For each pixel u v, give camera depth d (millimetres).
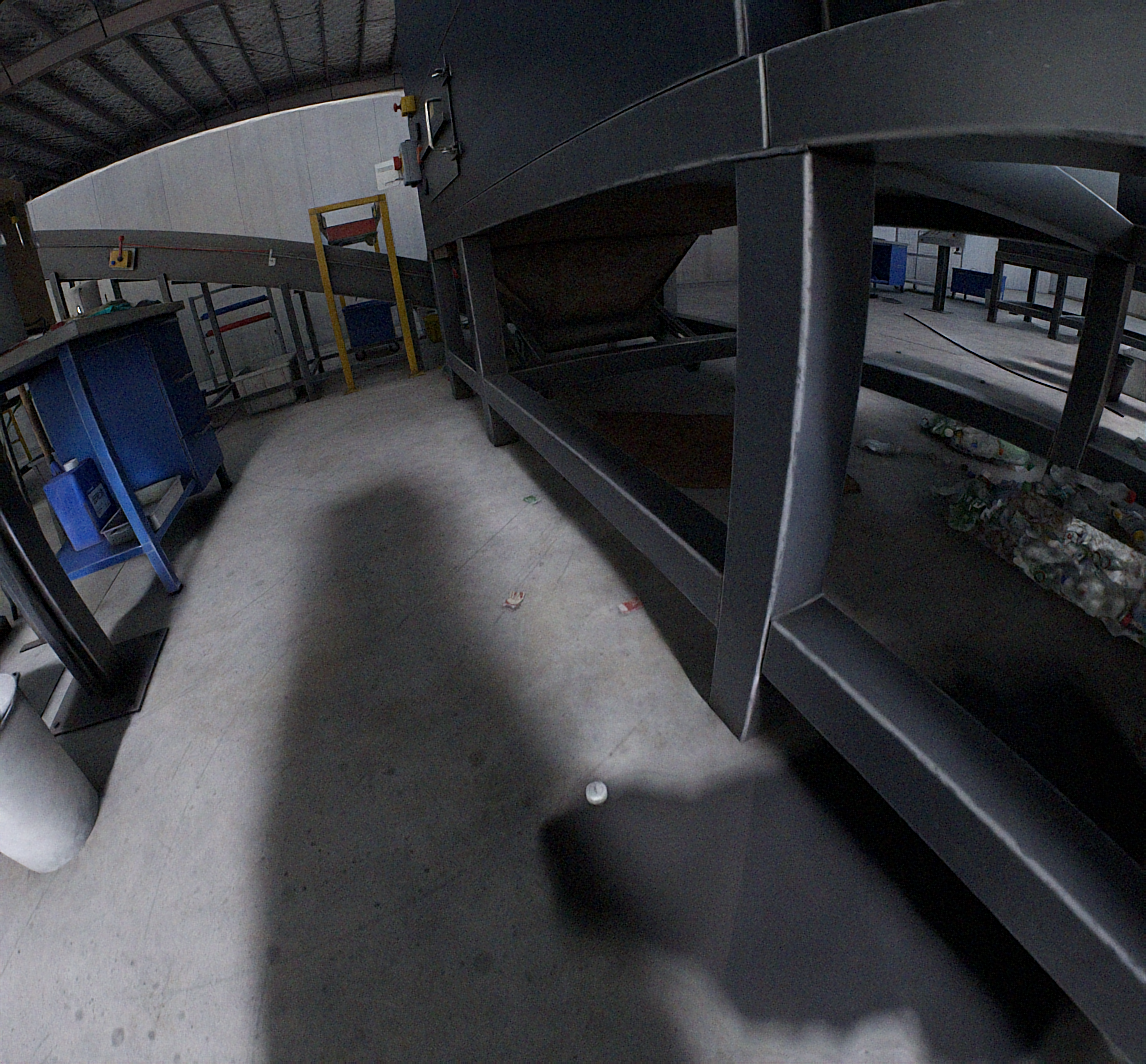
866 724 472
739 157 382
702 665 907
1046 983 334
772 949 480
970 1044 313
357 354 4131
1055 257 3593
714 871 582
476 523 1427
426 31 1158
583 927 536
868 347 3110
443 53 1071
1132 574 813
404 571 1253
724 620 699
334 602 1163
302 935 514
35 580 718
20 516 690
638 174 539
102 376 1240
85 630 849
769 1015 412
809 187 339
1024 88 156
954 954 412
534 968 493
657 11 376
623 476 964
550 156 730
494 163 984
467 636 1030
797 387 441
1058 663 754
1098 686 682
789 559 556
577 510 1438
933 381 1439
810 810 635
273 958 479
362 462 1948
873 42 221
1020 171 424
